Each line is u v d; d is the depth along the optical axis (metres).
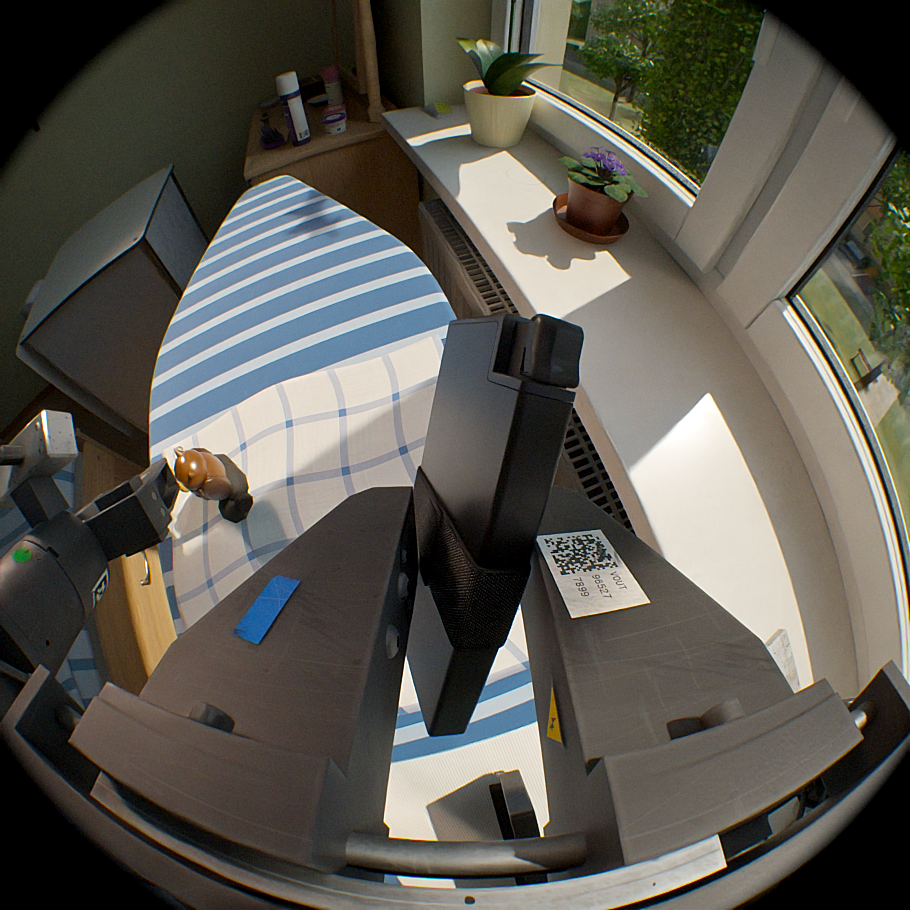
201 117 0.784
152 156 0.801
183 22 0.349
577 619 0.053
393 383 0.336
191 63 0.539
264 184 0.475
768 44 0.086
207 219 1.235
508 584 0.072
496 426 0.070
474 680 0.080
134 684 0.662
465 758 0.228
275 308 0.371
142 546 0.159
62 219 0.713
